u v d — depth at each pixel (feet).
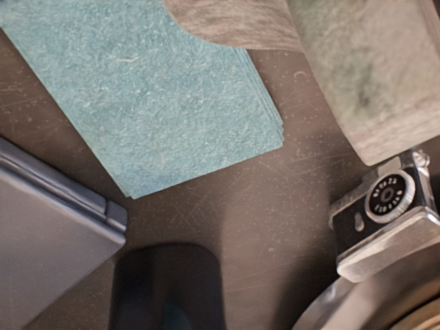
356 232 1.163
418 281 1.254
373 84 0.485
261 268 1.330
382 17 0.491
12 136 1.131
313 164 1.189
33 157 1.142
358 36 0.494
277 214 1.252
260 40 0.692
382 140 0.494
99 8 0.952
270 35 0.678
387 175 1.154
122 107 1.047
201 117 1.063
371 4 0.498
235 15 0.679
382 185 1.152
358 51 0.492
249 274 1.338
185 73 1.017
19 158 1.119
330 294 1.280
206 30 0.708
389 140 0.494
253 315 1.407
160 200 1.222
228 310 1.396
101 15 0.958
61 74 1.010
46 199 1.116
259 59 1.066
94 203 1.177
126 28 0.971
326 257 1.320
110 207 1.198
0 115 1.107
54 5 0.947
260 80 1.082
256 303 1.387
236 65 1.012
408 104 0.480
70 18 0.959
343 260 1.152
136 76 1.017
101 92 1.030
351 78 0.490
